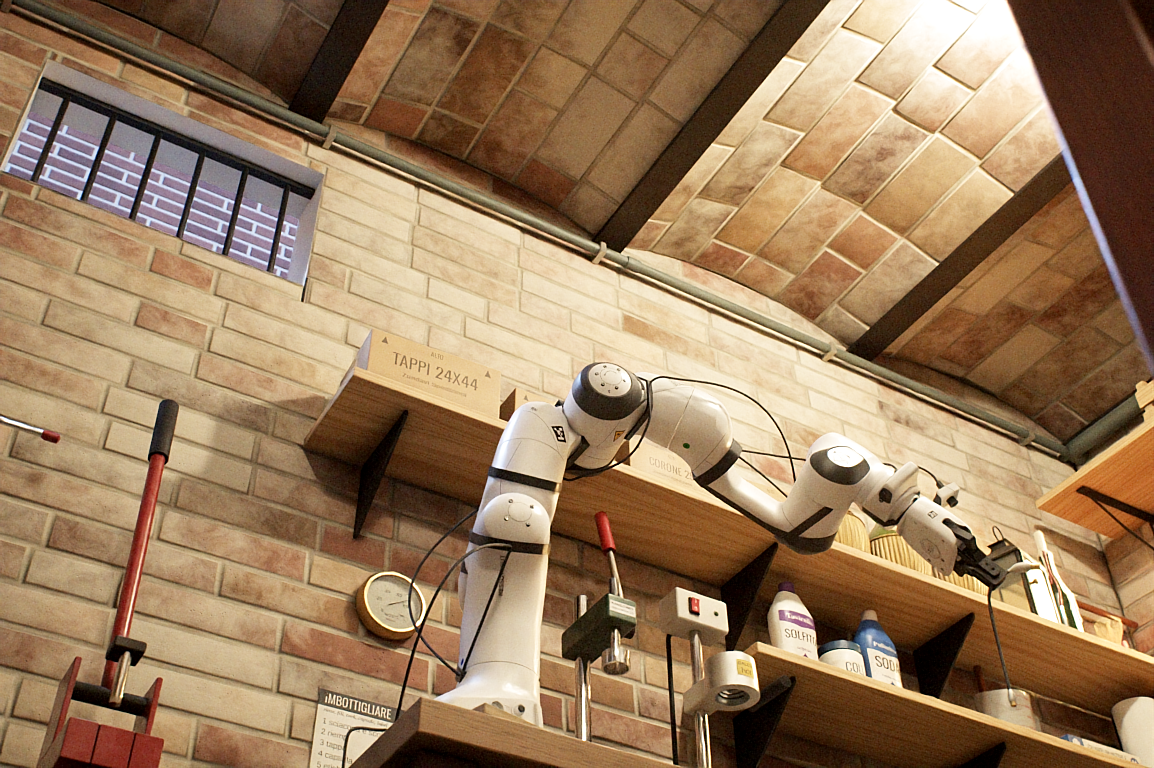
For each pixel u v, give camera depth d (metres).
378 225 2.934
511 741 1.543
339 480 2.460
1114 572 3.603
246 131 2.901
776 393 3.328
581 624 2.278
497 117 3.134
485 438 2.435
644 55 2.977
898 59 3.009
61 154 5.242
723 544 2.684
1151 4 0.606
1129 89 0.568
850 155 3.219
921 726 2.623
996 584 2.078
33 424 2.206
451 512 2.552
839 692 2.523
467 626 1.827
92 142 5.365
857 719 2.602
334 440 2.440
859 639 2.740
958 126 3.135
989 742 2.673
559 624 2.529
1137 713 3.020
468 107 3.108
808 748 2.664
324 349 2.634
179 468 2.298
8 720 1.904
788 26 2.827
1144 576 3.513
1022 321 3.639
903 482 2.124
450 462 2.488
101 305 2.419
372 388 2.333
